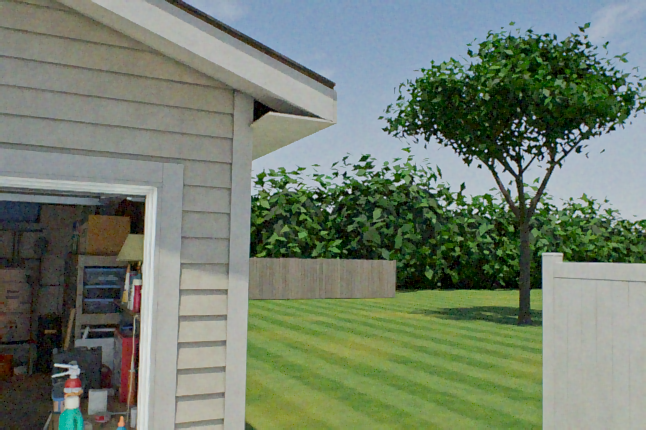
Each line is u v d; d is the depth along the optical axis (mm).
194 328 2506
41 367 8623
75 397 2620
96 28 2392
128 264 4010
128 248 3482
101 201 4405
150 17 2209
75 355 3607
